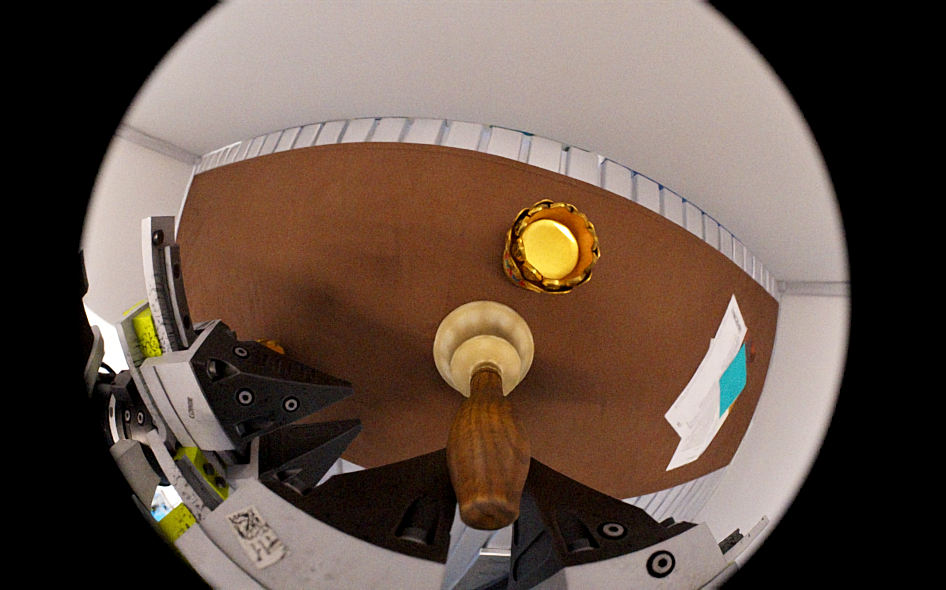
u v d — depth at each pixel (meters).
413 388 0.199
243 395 0.058
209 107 0.100
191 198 0.223
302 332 0.205
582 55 0.081
